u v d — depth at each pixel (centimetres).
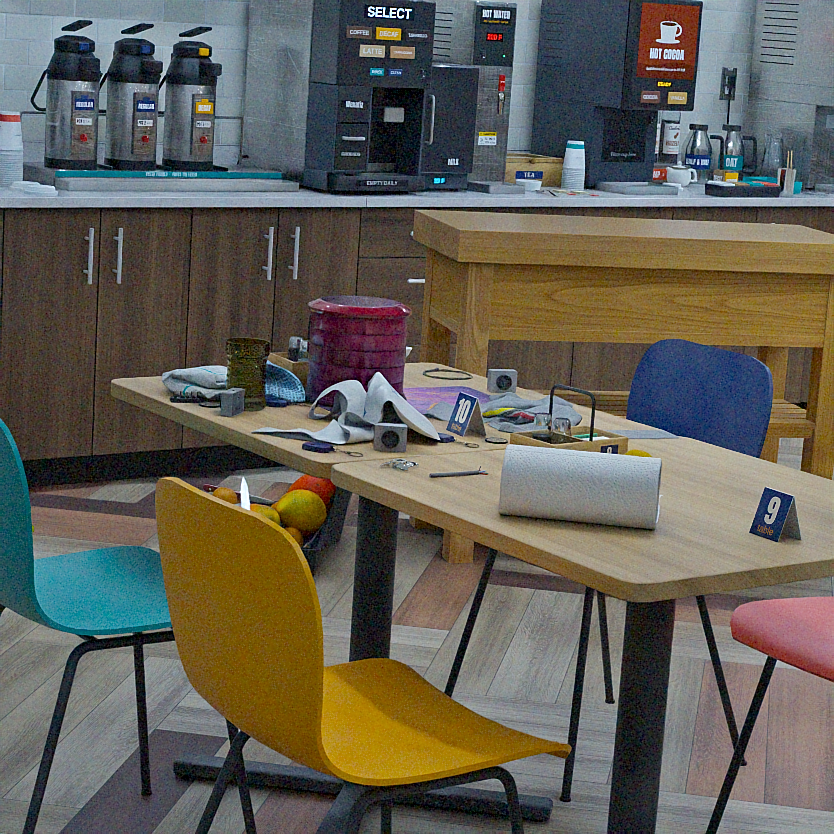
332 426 362.2
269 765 408.6
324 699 316.4
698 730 456.1
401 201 676.8
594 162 753.6
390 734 305.3
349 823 286.7
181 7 693.5
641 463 309.4
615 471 308.6
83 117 638.3
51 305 617.1
